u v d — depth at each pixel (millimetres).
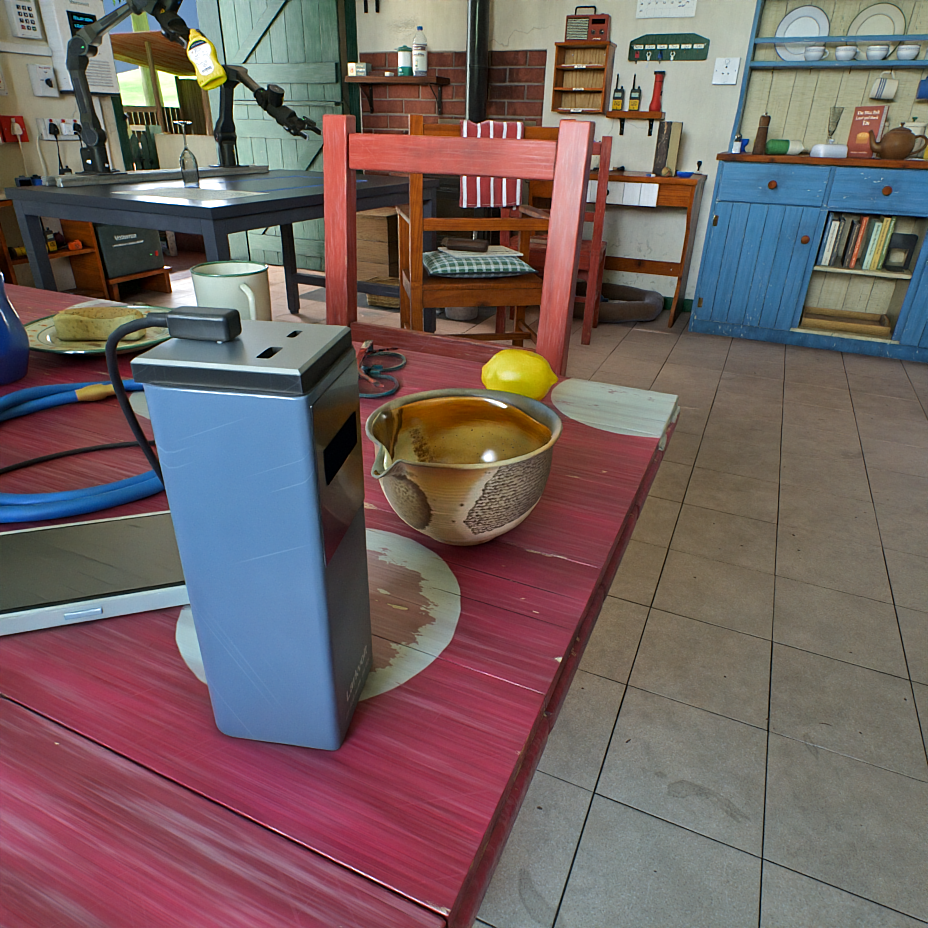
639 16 3444
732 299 3396
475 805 258
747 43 3315
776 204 3162
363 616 297
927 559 1706
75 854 237
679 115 3564
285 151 4448
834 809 1068
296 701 267
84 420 571
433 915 222
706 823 1041
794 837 1024
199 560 240
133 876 230
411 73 3939
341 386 236
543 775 1111
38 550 379
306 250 4675
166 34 2194
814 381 2908
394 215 4082
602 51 3578
